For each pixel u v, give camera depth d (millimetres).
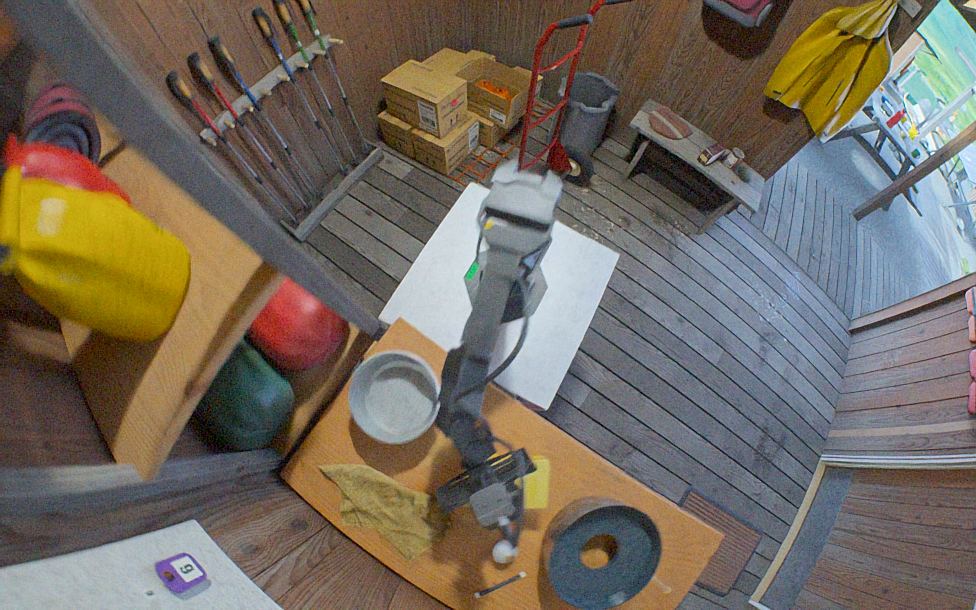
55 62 54
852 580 737
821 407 1526
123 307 244
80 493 171
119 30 429
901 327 1188
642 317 1673
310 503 593
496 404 660
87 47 66
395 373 652
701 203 1889
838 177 2112
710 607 1218
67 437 222
